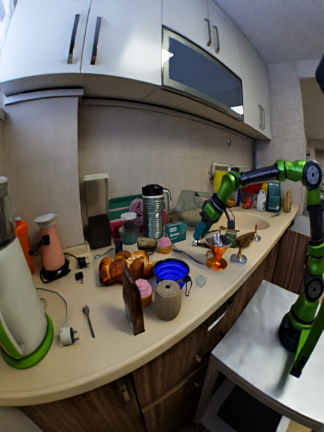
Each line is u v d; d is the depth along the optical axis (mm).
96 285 517
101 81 573
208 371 501
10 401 102
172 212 1189
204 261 675
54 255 509
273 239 818
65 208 642
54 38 349
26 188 509
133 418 421
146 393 435
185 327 380
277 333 484
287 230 1089
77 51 425
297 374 252
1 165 395
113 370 262
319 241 356
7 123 394
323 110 1859
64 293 451
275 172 428
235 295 678
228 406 558
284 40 930
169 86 708
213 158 1389
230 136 1516
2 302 169
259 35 1029
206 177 1364
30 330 219
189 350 520
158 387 470
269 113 1563
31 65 325
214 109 991
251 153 1863
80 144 737
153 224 859
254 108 1283
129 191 960
